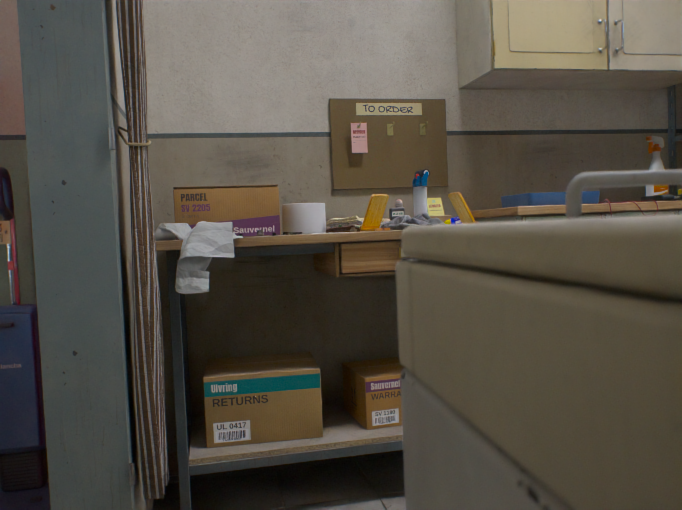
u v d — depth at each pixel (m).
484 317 0.305
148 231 1.533
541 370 0.248
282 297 2.275
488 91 2.416
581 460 0.220
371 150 2.309
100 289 1.438
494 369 0.296
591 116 2.515
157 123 2.159
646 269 0.185
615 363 0.197
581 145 2.511
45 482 1.958
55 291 1.417
